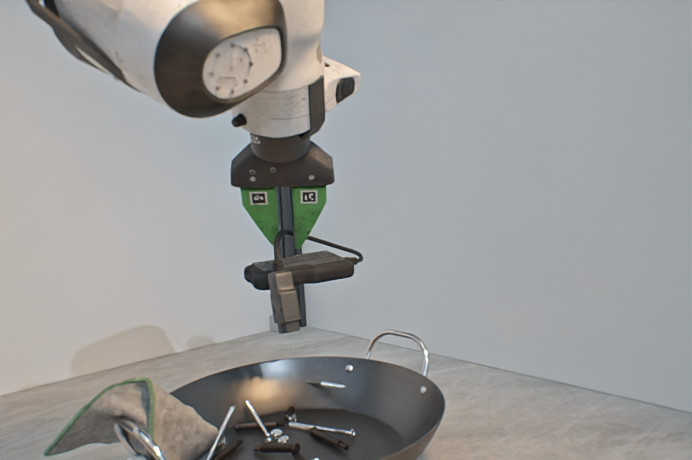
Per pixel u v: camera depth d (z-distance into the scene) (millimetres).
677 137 730
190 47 380
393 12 1075
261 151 548
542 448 664
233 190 1279
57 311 1046
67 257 1057
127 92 1130
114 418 566
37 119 1028
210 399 777
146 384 582
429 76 1021
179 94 398
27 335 1016
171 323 1184
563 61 833
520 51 883
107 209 1103
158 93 400
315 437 715
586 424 724
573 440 681
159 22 378
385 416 752
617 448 657
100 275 1094
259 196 603
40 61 1032
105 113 1102
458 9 964
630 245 782
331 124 1236
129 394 574
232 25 389
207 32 381
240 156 579
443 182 1015
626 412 755
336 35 1202
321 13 469
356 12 1151
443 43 993
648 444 664
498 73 915
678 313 745
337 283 1261
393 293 1131
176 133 1194
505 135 914
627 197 780
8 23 1002
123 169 1123
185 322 1204
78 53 458
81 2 421
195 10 379
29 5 434
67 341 1057
